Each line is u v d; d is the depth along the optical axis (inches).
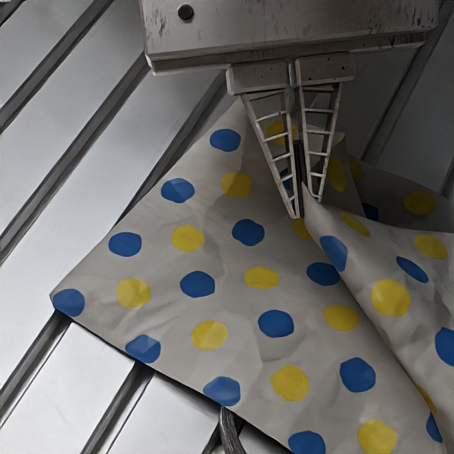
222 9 15.47
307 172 16.54
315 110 16.38
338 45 16.30
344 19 15.58
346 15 15.57
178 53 15.53
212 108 22.39
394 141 21.45
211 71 22.44
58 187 20.78
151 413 17.27
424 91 22.42
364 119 21.79
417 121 21.84
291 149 16.47
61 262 19.08
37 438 16.88
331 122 16.51
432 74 22.76
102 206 19.95
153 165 20.67
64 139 20.97
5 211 19.74
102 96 21.79
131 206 20.08
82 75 22.14
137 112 21.55
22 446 16.78
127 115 21.48
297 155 16.59
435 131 21.69
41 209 20.41
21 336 18.05
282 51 16.26
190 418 17.25
